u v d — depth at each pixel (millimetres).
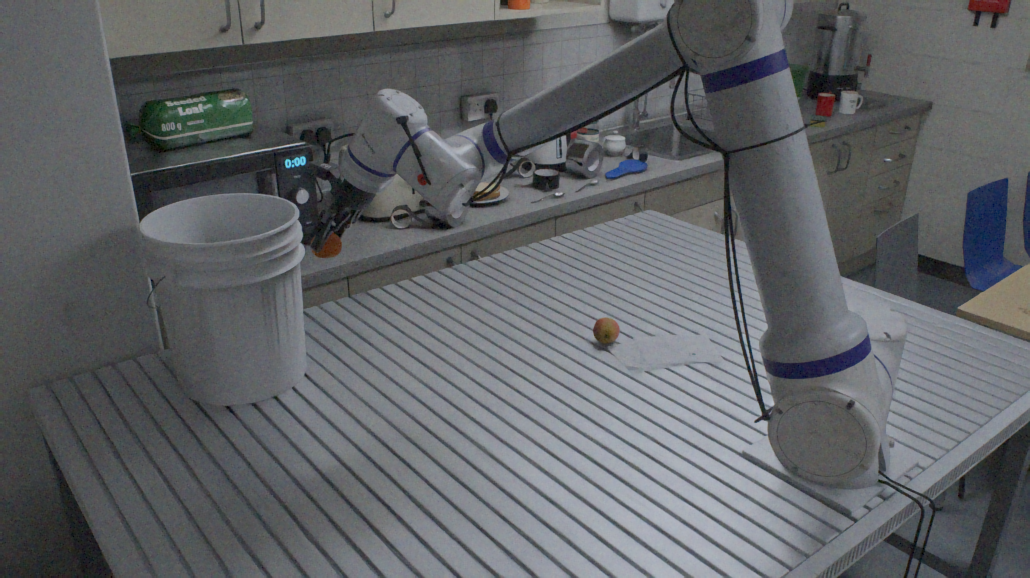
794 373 1207
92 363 1861
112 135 1730
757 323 2031
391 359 1873
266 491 1439
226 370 1650
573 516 1386
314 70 2688
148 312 1907
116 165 1755
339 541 1326
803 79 4004
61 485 1797
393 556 1296
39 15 1572
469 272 2309
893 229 2891
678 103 3914
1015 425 1676
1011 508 2046
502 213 2650
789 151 1130
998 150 4084
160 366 1830
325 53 2701
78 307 1801
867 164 4107
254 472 1507
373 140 1463
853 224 4220
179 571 1263
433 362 1852
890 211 4450
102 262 1803
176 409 1675
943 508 2753
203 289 1566
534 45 3240
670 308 2106
